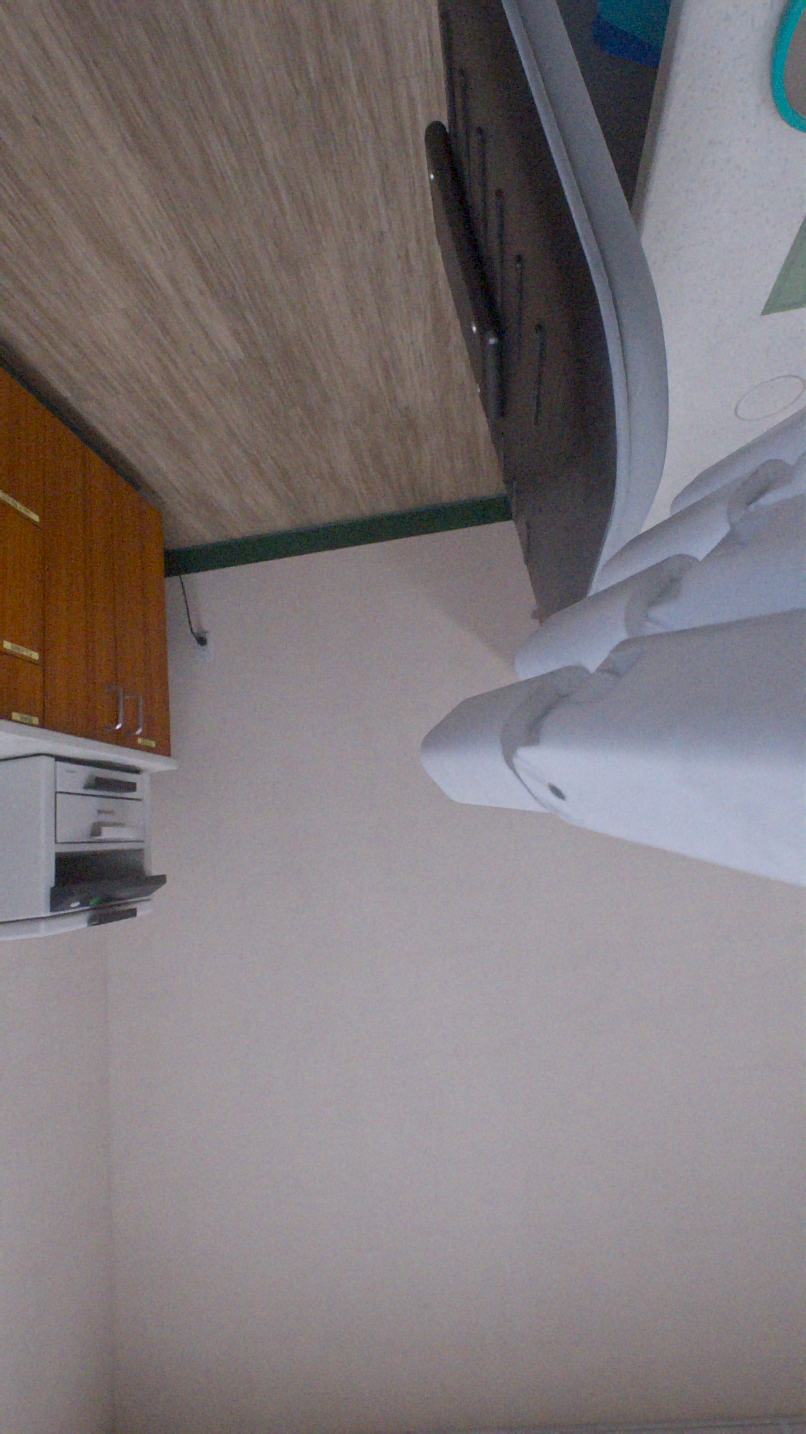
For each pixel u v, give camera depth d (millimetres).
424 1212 1868
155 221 1164
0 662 1205
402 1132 1913
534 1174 1854
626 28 585
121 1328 1902
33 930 1279
